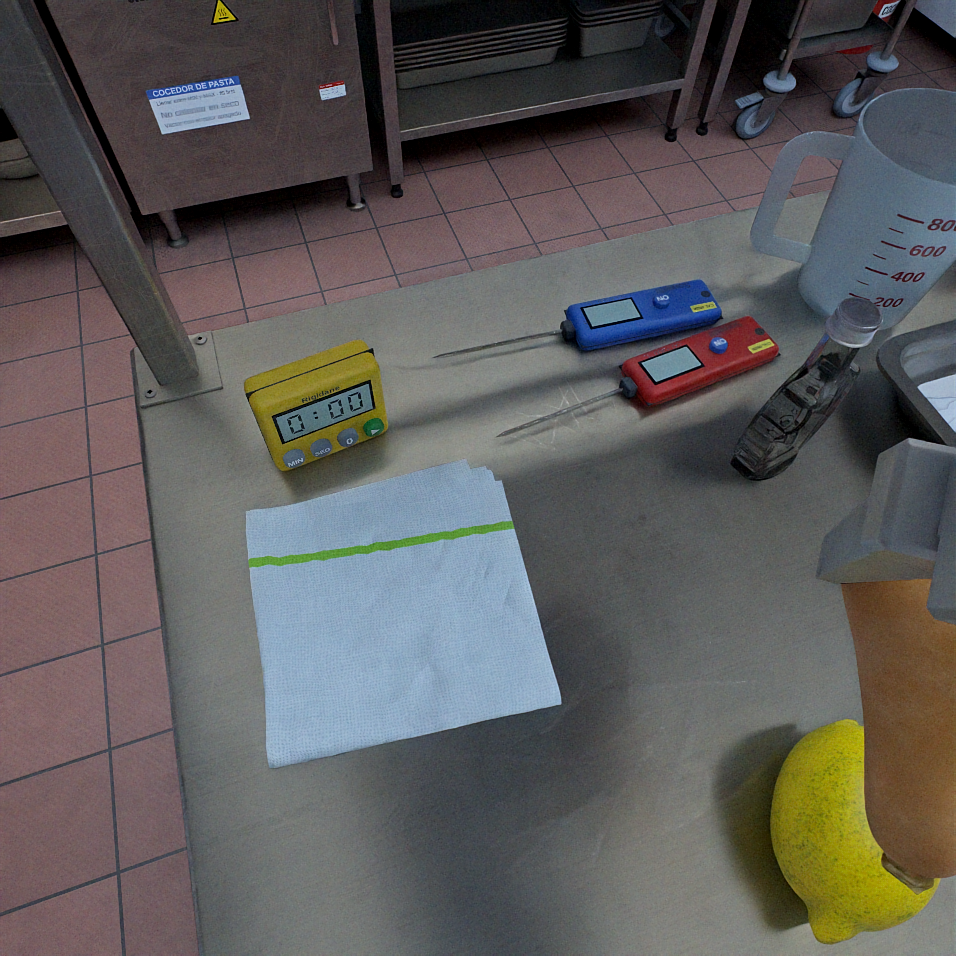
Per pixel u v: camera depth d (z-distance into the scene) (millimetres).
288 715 399
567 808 384
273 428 449
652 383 520
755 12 2178
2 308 1809
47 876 1145
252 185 1799
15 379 1687
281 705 401
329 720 399
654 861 371
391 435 513
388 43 1699
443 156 2168
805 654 431
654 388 517
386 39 1690
